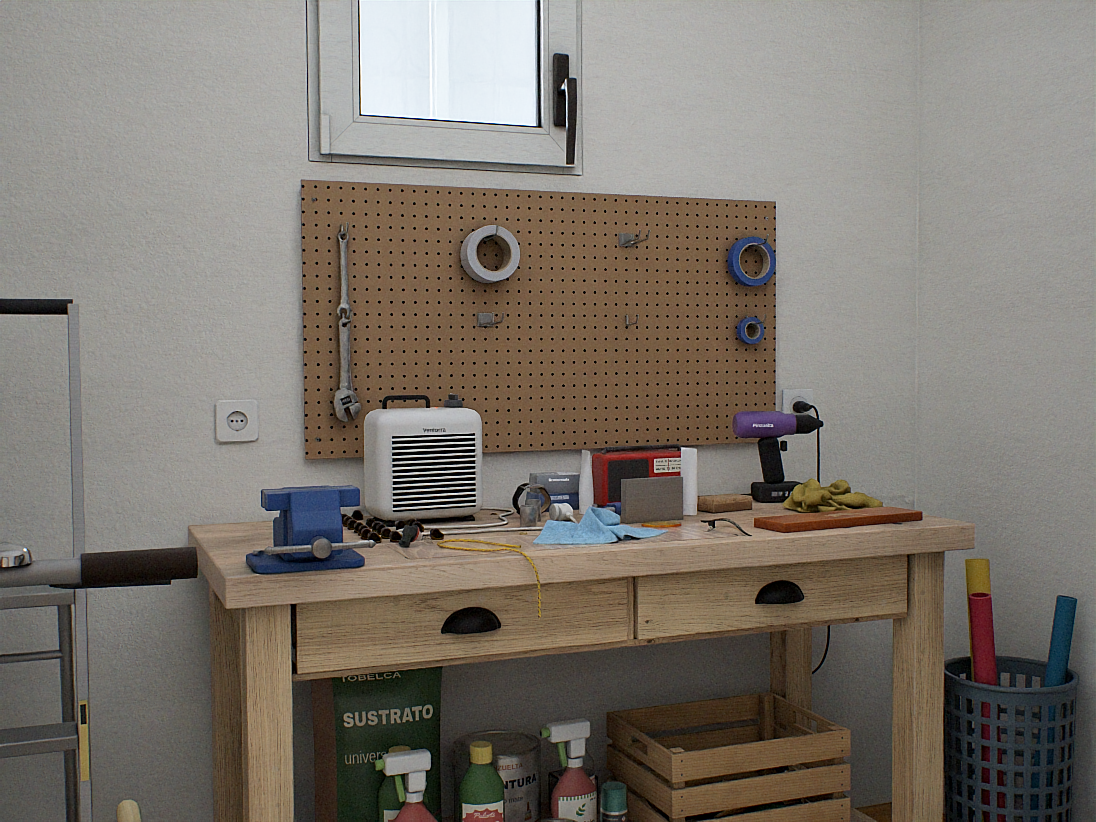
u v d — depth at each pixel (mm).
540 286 2620
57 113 2275
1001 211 2736
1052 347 2603
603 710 2737
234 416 2413
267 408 2438
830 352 2925
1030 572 2677
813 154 2887
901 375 3004
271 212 2427
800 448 2904
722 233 2779
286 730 1902
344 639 1942
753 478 2859
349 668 1947
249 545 2112
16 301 2054
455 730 2610
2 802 2284
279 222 2433
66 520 2307
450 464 2363
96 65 2297
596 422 2681
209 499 2403
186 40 2355
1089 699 2529
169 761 2393
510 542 2118
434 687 2374
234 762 2319
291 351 2452
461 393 2564
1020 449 2697
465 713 2617
